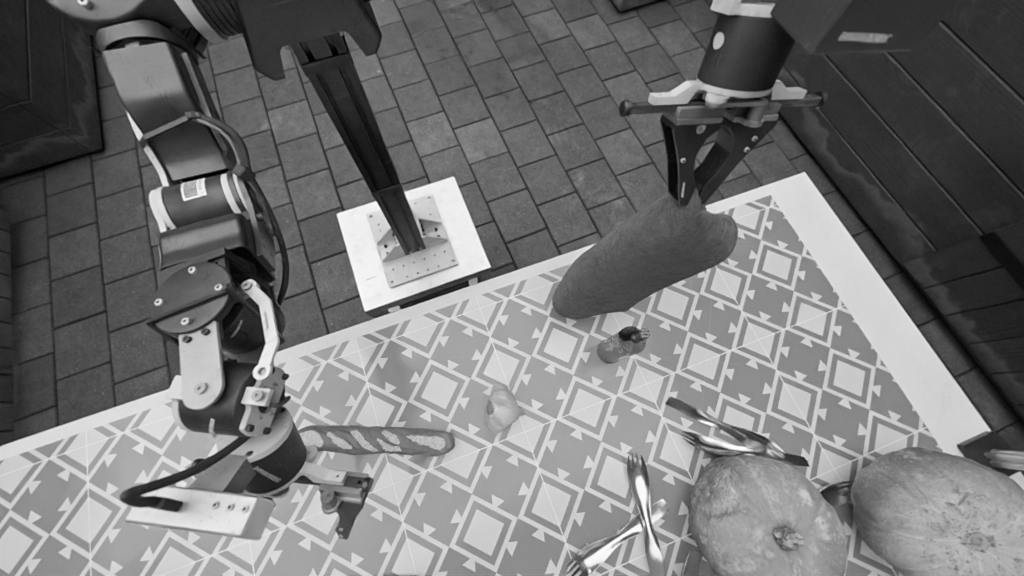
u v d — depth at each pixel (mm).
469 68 1863
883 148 1445
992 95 1145
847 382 607
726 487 489
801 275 664
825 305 647
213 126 356
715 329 632
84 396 1369
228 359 353
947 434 585
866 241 1593
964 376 1422
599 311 602
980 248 1276
